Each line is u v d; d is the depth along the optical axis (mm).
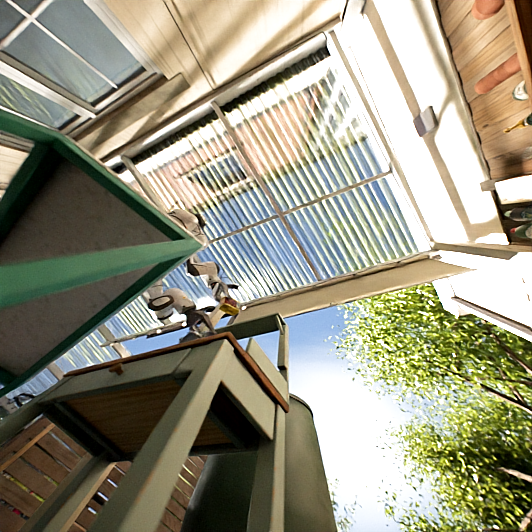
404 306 4707
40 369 682
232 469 712
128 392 537
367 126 1586
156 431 311
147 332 2334
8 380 732
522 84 673
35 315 623
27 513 1212
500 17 729
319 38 1434
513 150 910
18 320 642
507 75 707
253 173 1753
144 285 485
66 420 640
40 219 499
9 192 448
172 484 260
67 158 402
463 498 5300
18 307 621
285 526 573
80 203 468
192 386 389
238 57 1386
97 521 217
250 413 482
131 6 932
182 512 1891
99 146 1735
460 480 5589
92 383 575
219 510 612
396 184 1656
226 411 562
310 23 1334
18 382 708
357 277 1631
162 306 837
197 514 633
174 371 484
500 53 783
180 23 1068
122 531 202
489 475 5313
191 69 1347
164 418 332
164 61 1231
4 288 139
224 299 880
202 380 397
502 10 716
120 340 2439
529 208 858
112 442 639
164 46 1149
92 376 626
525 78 640
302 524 589
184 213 763
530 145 851
